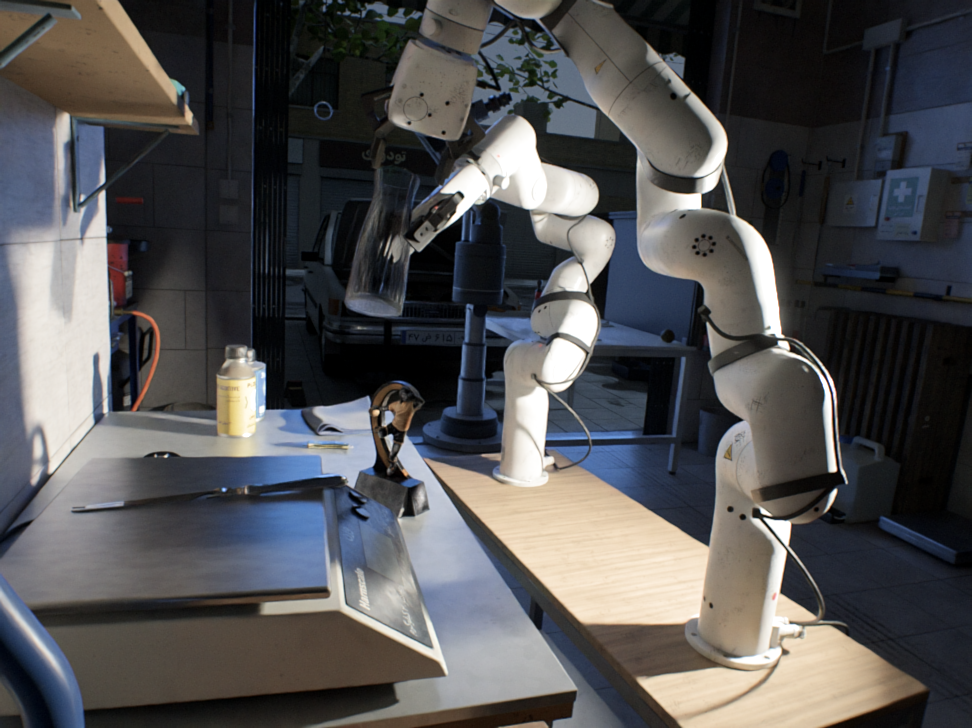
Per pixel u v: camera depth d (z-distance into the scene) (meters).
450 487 1.427
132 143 3.002
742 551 0.846
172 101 0.804
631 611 0.980
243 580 0.475
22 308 0.787
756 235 0.758
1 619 0.282
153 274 3.137
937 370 3.082
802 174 4.035
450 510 0.869
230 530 0.551
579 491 1.452
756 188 4.078
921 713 0.836
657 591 1.043
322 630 0.483
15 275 0.764
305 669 0.485
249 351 1.185
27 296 0.804
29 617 0.294
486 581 0.693
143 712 0.472
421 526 0.815
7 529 0.742
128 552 0.502
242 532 0.549
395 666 0.503
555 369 1.360
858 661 0.886
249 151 3.199
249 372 1.099
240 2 3.059
